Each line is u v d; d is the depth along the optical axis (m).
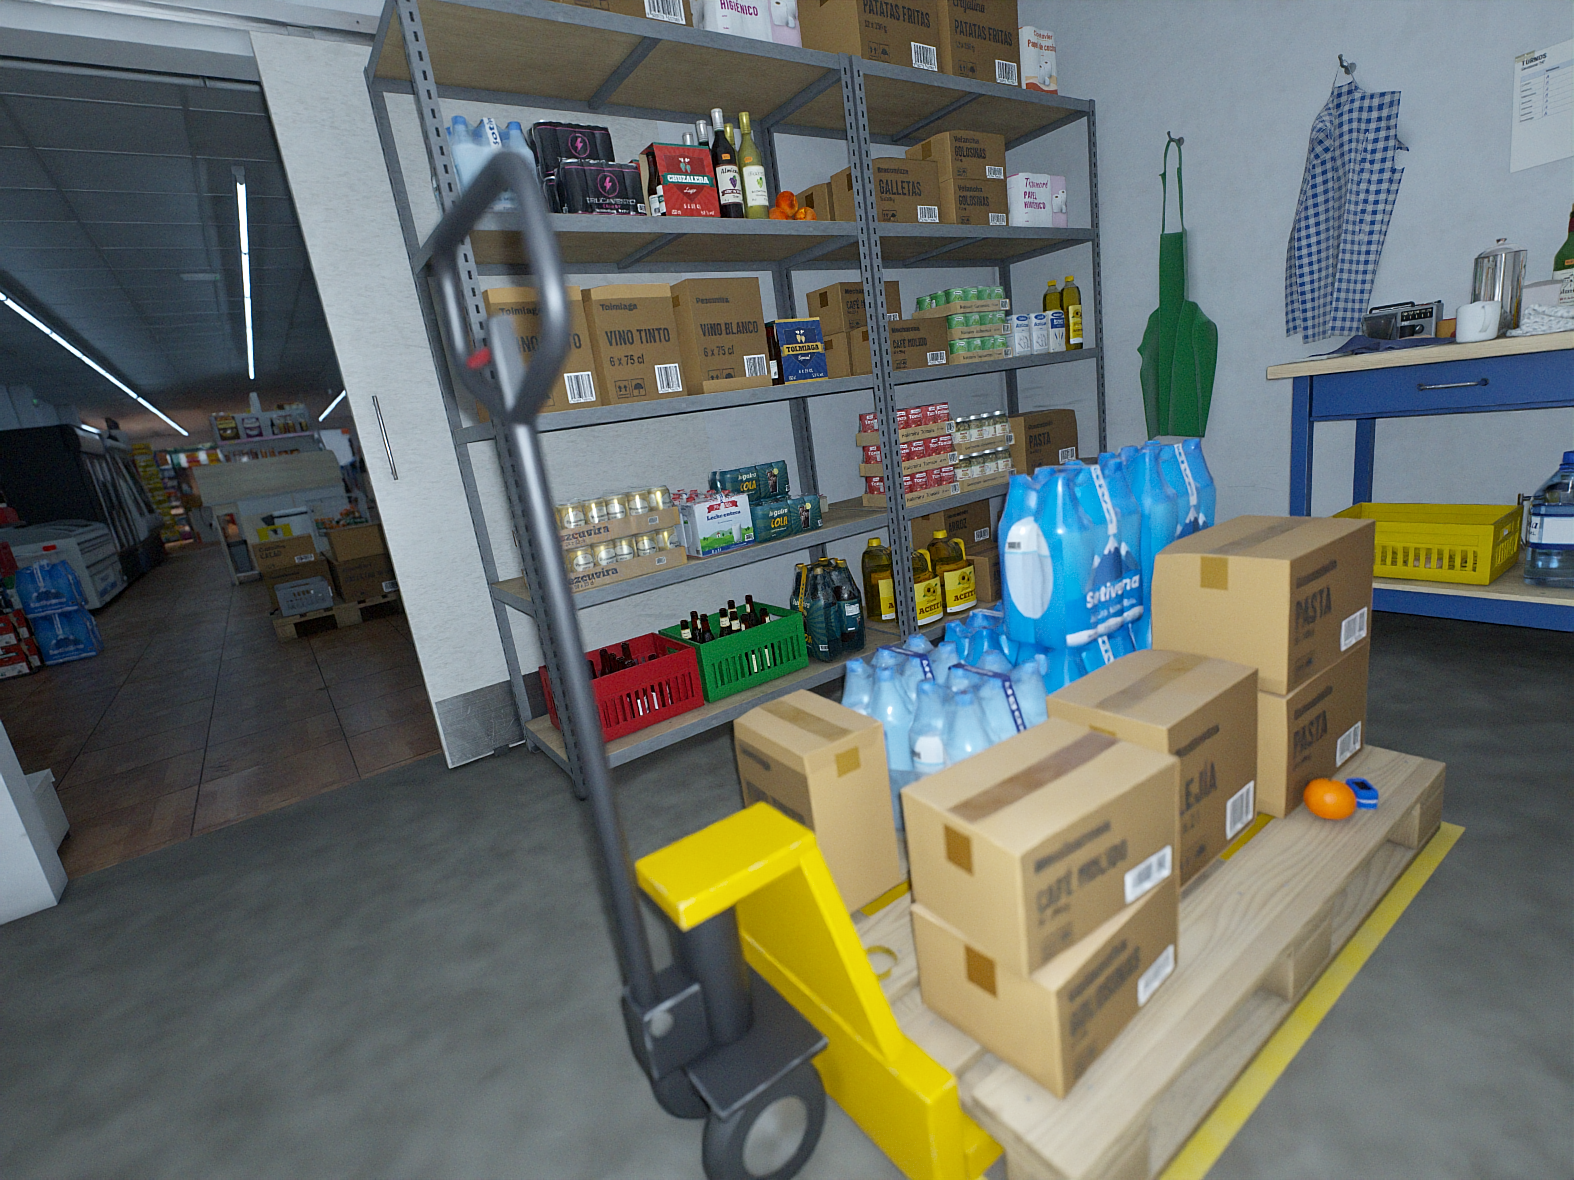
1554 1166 0.877
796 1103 0.964
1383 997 1.129
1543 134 2.117
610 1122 1.104
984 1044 0.968
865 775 1.241
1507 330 1.948
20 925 1.863
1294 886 1.179
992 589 3.057
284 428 8.986
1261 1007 1.116
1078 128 3.163
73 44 1.803
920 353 2.670
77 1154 1.179
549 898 1.667
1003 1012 0.923
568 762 2.095
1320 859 1.231
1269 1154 0.934
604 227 1.943
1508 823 1.471
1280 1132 0.958
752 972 1.084
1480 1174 0.880
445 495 2.300
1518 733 1.775
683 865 0.943
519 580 2.337
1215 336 2.878
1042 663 1.513
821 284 3.081
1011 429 3.103
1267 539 1.384
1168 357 3.037
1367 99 2.360
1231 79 2.682
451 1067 1.244
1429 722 1.878
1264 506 2.948
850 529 2.545
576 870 1.761
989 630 1.588
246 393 13.739
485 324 0.730
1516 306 1.934
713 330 2.185
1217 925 1.122
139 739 3.185
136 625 6.114
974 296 2.798
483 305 1.796
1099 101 3.067
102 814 2.466
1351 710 1.468
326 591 4.832
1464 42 2.197
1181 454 1.558
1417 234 2.385
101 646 5.279
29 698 4.174
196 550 13.033
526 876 1.765
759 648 2.578
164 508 14.069
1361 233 2.449
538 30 1.910
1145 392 3.086
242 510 7.639
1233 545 1.376
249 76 2.054
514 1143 1.092
